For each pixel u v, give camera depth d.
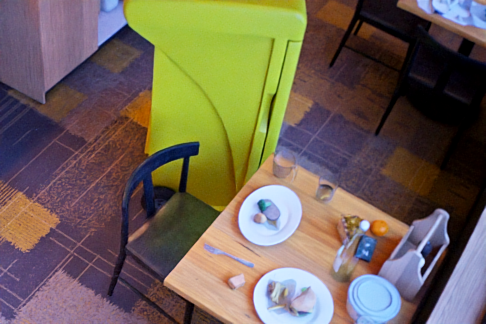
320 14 4.607
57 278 3.407
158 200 3.516
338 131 3.965
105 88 4.168
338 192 2.739
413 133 3.963
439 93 3.520
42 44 3.720
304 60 4.323
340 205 2.702
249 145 3.118
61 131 3.966
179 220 3.011
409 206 3.649
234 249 2.585
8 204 3.668
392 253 2.446
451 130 3.982
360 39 4.458
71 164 3.822
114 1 4.389
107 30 4.302
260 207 2.660
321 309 2.417
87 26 3.983
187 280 2.510
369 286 2.402
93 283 3.389
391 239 2.607
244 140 3.098
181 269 2.537
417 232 2.526
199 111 3.027
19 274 3.421
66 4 3.696
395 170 3.796
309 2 4.685
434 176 3.772
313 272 2.525
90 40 4.092
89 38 4.071
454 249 3.325
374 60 4.051
